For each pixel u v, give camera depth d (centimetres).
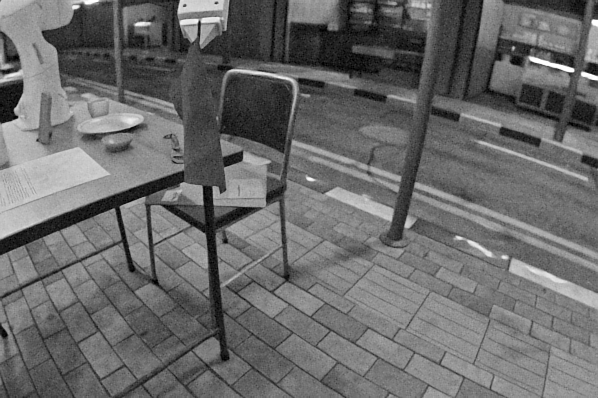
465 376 106.1
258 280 145.1
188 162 46.1
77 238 155.0
